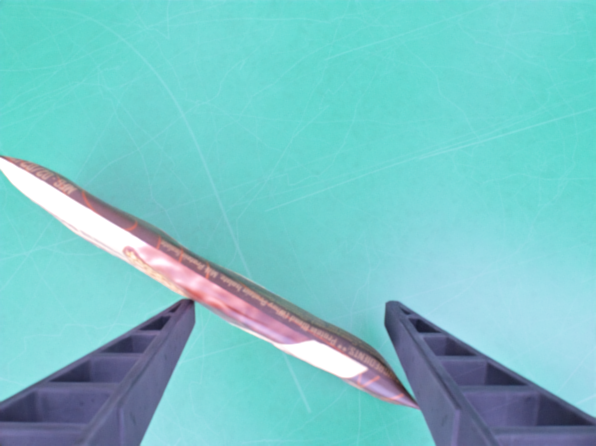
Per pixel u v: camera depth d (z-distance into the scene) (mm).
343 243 206
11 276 213
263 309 142
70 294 209
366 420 185
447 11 235
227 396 192
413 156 215
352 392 188
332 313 198
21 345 204
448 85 224
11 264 215
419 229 205
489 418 97
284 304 149
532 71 223
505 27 230
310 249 206
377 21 237
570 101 217
